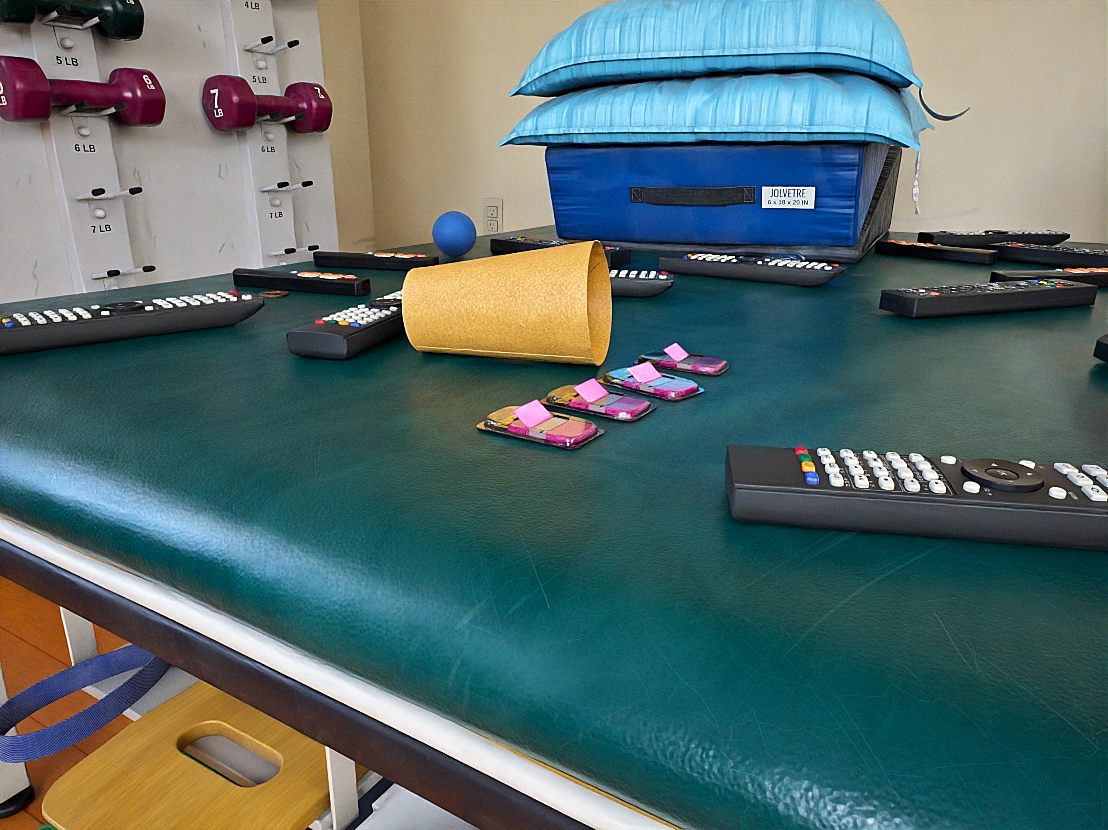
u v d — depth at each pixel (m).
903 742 0.229
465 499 0.366
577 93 1.180
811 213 1.090
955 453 0.428
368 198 2.495
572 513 0.352
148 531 0.385
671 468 0.403
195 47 1.244
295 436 0.445
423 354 0.618
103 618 0.429
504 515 0.350
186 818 0.599
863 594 0.289
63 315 0.627
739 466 0.346
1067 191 1.570
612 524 0.342
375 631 0.310
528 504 0.361
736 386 0.545
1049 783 0.214
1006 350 0.645
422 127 2.333
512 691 0.279
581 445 0.429
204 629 0.378
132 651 0.777
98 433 0.453
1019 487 0.325
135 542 0.388
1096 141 1.526
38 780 0.873
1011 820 0.210
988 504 0.320
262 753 0.667
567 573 0.305
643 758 0.253
